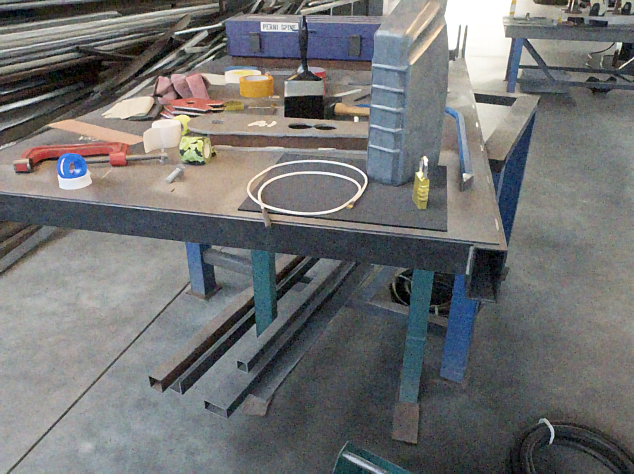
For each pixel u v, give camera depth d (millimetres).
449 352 1770
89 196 929
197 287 2284
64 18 4561
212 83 1792
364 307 1887
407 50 842
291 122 1198
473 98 1630
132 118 1371
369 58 1953
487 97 2116
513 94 2110
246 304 1790
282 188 955
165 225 900
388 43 851
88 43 4537
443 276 2306
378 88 896
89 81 5304
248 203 895
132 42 5107
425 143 962
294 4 6973
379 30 862
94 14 4899
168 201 911
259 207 881
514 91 5695
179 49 5021
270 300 1654
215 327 1663
